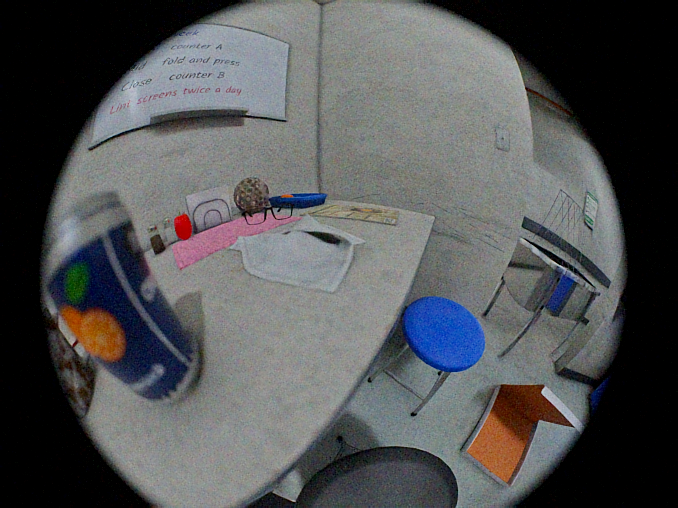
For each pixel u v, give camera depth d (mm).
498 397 447
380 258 217
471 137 371
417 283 914
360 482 130
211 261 219
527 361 537
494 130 274
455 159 481
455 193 566
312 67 428
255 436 52
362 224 365
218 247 259
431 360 364
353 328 120
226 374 81
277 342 108
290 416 65
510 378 508
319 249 233
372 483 125
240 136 456
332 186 934
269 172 664
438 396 584
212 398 65
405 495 87
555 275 309
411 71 289
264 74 307
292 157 726
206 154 388
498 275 578
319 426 62
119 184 147
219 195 408
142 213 274
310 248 228
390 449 189
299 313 133
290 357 98
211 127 336
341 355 100
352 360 97
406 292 157
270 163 644
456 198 574
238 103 342
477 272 655
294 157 736
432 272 825
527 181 289
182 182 365
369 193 829
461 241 652
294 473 320
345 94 540
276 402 71
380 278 176
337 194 944
